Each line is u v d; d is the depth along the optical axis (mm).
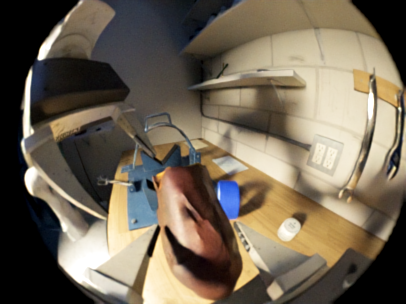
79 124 59
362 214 138
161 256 189
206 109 966
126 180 452
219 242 66
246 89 583
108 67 90
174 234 71
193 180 102
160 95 811
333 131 275
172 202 87
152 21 523
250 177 537
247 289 114
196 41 504
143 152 489
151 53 651
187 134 1039
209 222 77
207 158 714
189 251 59
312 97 320
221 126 831
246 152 669
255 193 433
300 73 331
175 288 114
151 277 126
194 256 56
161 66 733
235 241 80
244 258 198
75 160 516
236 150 743
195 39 480
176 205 85
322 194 319
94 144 611
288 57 346
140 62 636
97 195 655
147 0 375
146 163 512
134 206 315
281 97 426
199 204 88
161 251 203
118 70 566
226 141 813
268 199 396
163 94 821
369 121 121
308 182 377
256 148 605
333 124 272
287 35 303
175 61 773
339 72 198
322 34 180
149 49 629
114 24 360
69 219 164
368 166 154
